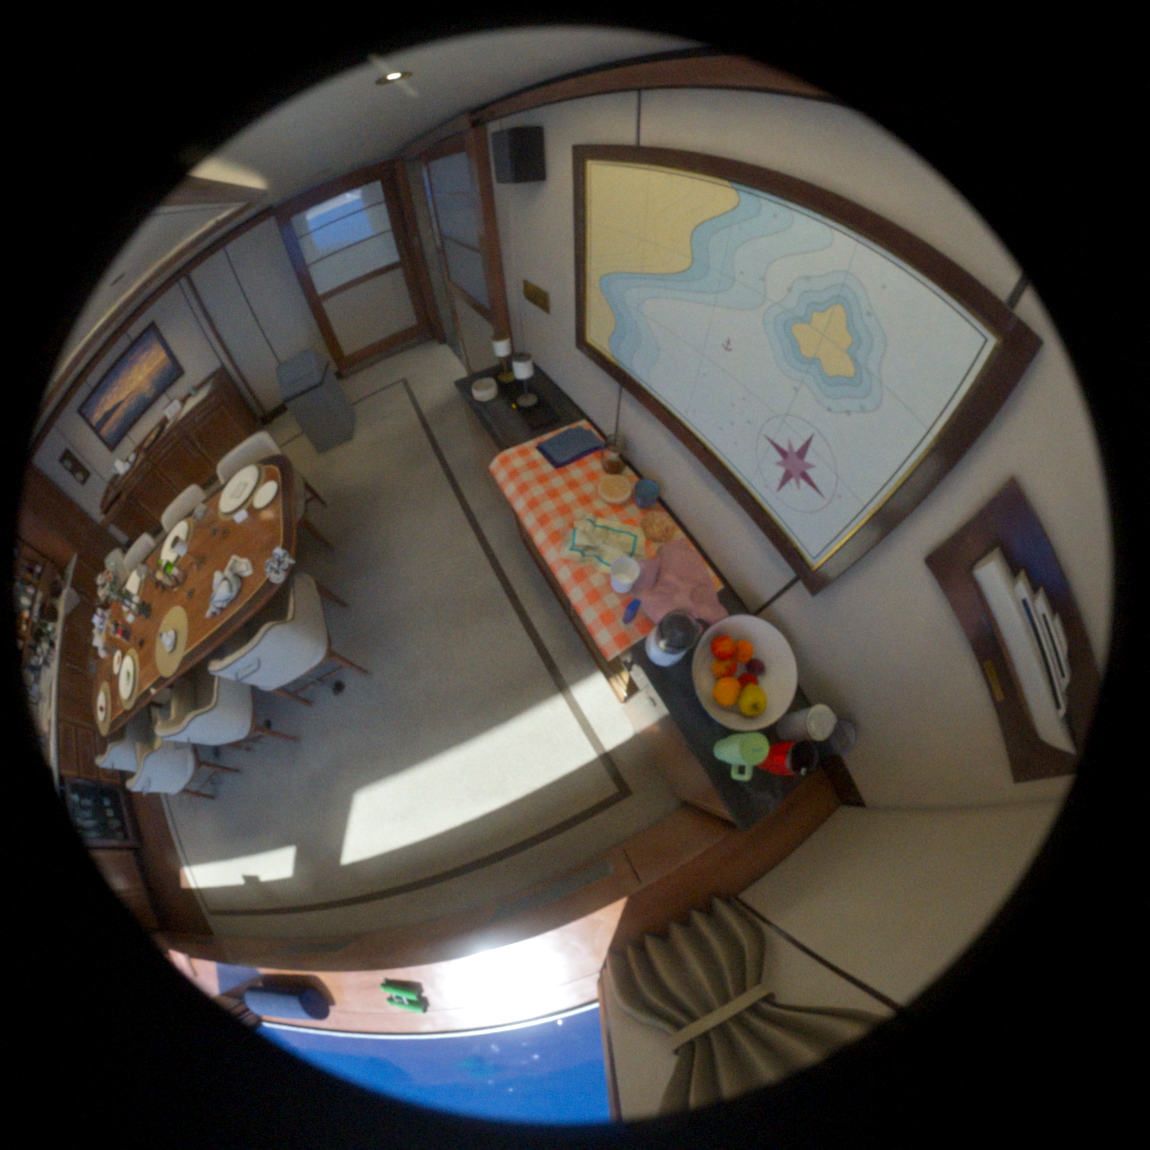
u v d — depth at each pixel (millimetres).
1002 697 273
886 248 203
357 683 1791
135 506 1907
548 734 1681
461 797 1547
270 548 1301
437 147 850
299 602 1338
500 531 2171
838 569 604
